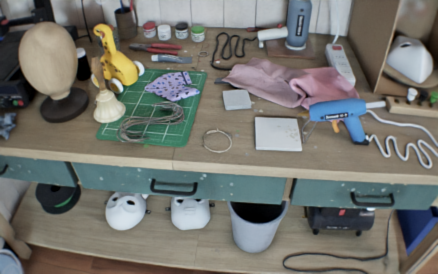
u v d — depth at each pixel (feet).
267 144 2.371
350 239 4.095
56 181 2.715
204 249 4.052
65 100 2.679
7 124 2.539
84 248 4.030
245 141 2.432
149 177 2.527
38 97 2.877
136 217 4.279
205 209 4.298
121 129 2.485
